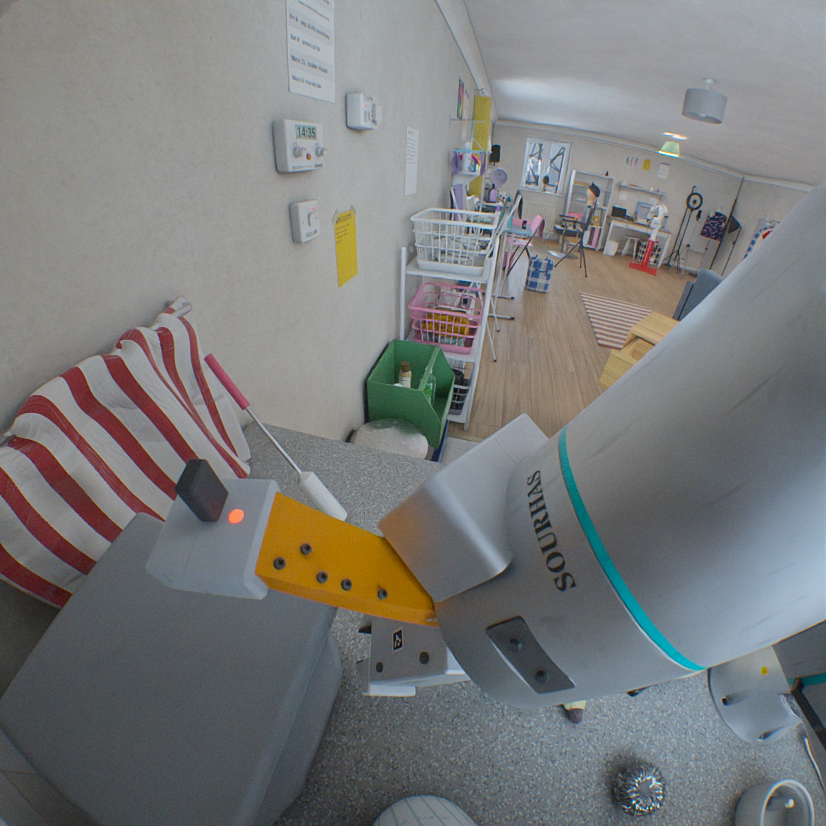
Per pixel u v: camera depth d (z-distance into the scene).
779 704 0.206
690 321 0.079
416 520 0.104
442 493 0.098
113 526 0.308
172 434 0.378
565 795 0.230
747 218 4.673
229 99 0.402
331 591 0.096
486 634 0.096
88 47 0.188
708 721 0.262
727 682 0.277
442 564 0.101
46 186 0.217
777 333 0.052
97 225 0.288
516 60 2.072
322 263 0.841
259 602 0.205
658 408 0.074
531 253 5.491
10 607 0.226
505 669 0.093
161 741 0.127
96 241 0.293
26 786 0.106
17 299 0.224
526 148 5.824
